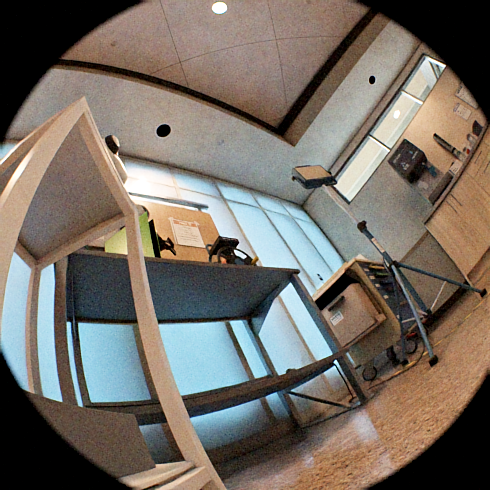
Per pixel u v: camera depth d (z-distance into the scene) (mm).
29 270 913
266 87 2873
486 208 1442
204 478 217
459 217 1712
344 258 3448
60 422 126
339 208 3589
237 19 1928
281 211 3458
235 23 1971
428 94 2307
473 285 1565
